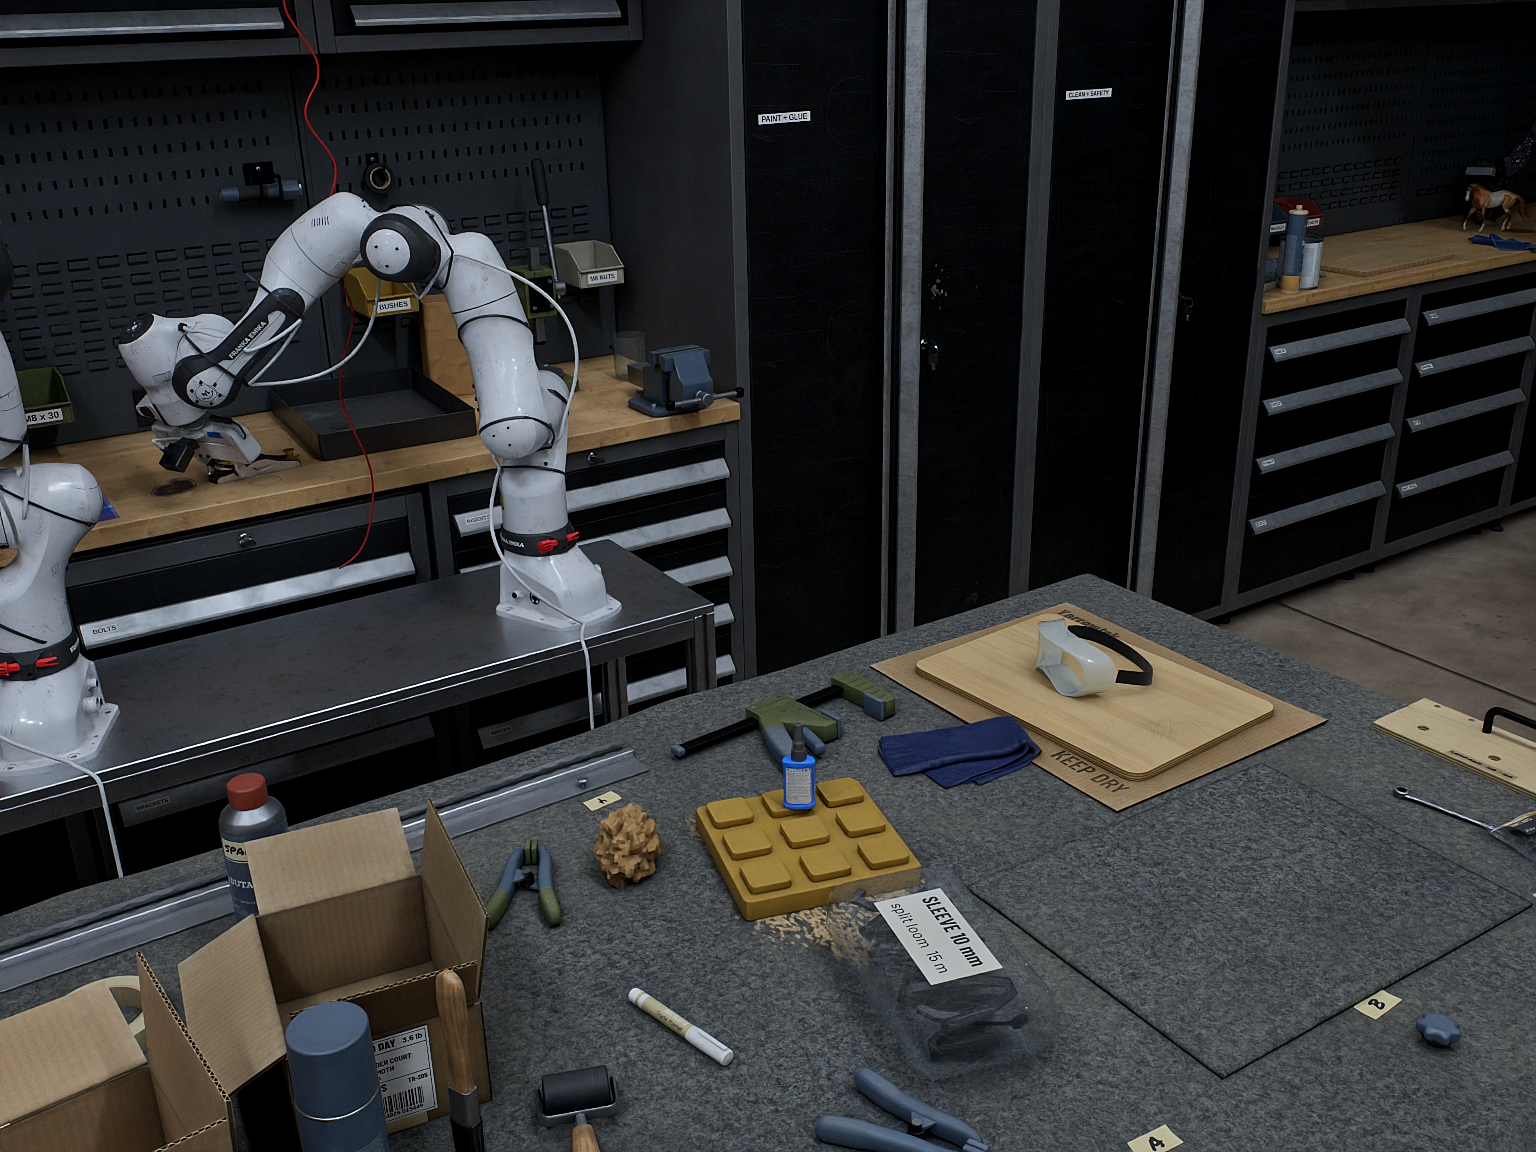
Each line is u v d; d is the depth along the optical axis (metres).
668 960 1.526
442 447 2.721
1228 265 3.677
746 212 2.855
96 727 2.096
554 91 3.101
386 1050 1.268
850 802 1.756
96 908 1.632
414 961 1.517
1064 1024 1.421
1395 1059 1.367
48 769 1.999
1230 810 1.767
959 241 3.171
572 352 3.315
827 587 3.268
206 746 2.069
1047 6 3.104
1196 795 1.801
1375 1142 1.271
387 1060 1.272
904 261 3.092
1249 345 3.819
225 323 2.393
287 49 2.600
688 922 1.587
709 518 3.009
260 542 2.517
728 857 1.656
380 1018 1.240
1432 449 4.450
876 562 3.326
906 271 3.100
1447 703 3.723
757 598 3.166
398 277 2.237
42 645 2.038
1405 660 3.958
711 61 2.776
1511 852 1.682
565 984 1.492
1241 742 1.924
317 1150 1.144
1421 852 1.676
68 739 2.021
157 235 2.757
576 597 2.415
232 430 2.452
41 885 2.492
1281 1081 1.343
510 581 2.458
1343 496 4.241
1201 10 3.316
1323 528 4.260
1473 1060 1.364
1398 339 4.177
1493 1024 1.410
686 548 3.026
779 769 1.890
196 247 2.877
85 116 2.630
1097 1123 1.298
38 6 2.372
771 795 1.761
